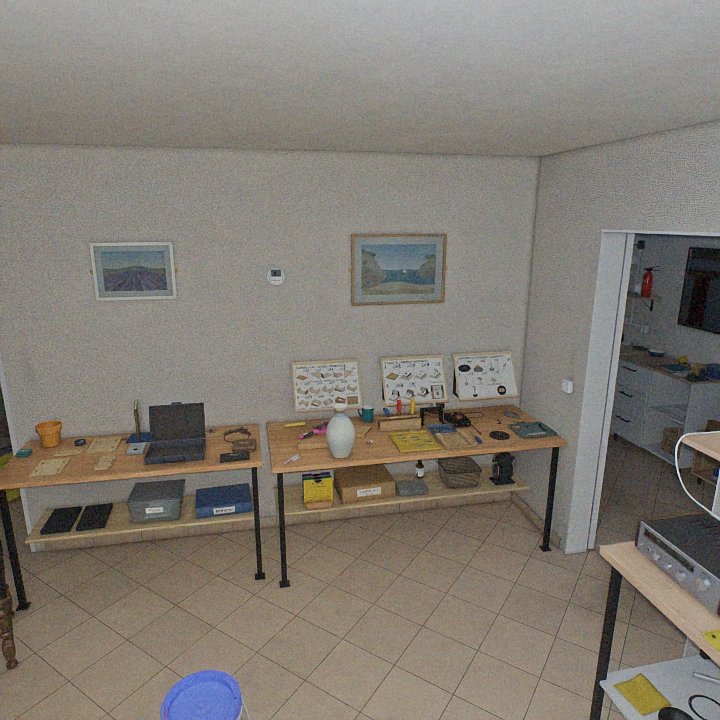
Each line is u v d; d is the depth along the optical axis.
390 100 1.853
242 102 1.886
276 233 3.276
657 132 2.507
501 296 3.693
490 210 3.522
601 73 1.500
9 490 4.020
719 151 2.187
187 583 3.170
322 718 2.310
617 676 2.233
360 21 1.111
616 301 3.056
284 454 3.089
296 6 1.032
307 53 1.327
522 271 3.679
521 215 3.575
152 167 3.043
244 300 3.338
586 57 1.352
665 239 4.999
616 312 3.075
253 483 3.057
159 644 2.712
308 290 3.405
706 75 1.512
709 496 4.168
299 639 2.748
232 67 1.449
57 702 2.380
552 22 1.112
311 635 2.775
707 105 1.909
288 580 3.193
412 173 3.356
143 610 2.948
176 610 2.949
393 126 2.374
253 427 3.488
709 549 1.856
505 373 3.749
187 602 3.012
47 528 3.151
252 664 2.592
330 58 1.368
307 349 3.501
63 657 2.627
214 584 3.162
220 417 3.495
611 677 2.228
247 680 2.501
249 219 3.223
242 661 2.609
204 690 2.168
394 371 3.601
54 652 2.657
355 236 3.363
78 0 1.000
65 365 3.214
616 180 2.800
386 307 3.541
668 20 1.096
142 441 3.263
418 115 2.121
